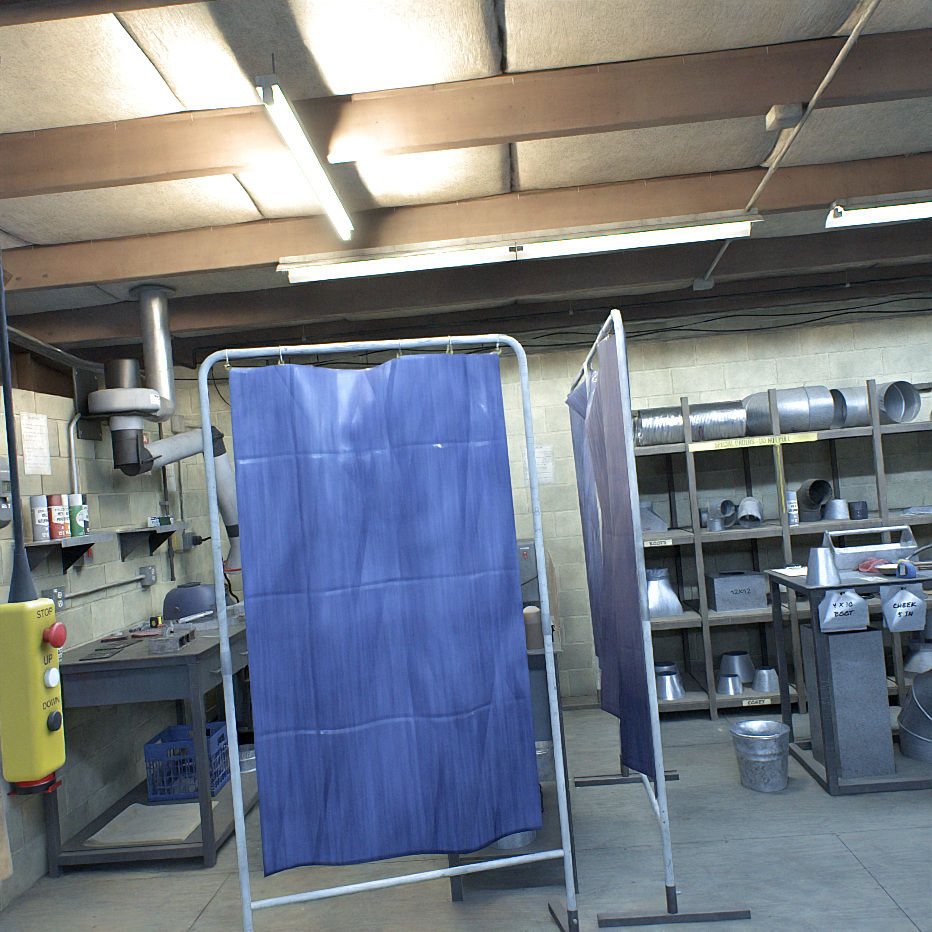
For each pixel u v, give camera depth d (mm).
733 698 5111
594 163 3821
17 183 3355
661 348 5946
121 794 4474
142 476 5058
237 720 5503
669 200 4226
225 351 2660
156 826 3924
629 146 3696
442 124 3265
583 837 3638
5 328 1012
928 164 4158
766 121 3271
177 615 4833
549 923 2964
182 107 3203
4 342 1010
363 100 3283
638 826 3699
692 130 3600
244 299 5307
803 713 5081
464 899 3189
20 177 3355
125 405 4304
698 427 5235
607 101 3231
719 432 5246
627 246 4325
